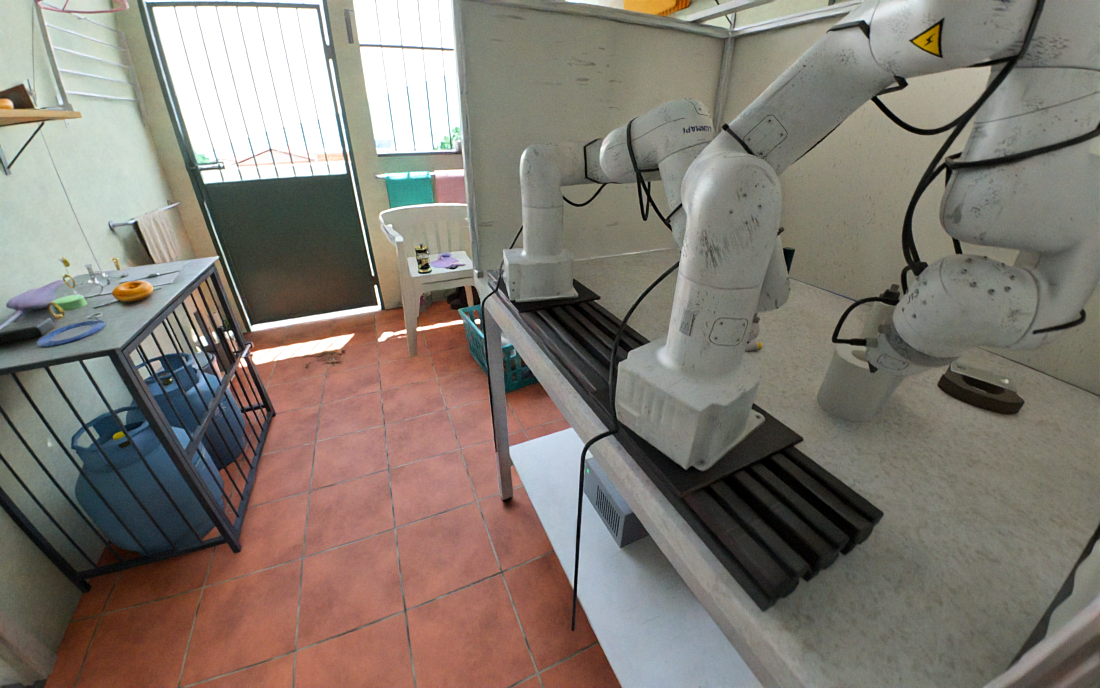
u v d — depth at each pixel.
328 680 0.909
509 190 0.991
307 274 2.651
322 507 1.380
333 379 2.124
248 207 2.338
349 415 1.852
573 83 0.939
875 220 0.826
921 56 0.259
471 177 0.916
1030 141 0.251
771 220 0.312
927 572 0.320
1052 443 0.456
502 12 0.812
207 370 1.719
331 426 1.778
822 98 0.362
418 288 2.247
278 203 2.400
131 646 0.920
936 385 0.582
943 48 0.241
